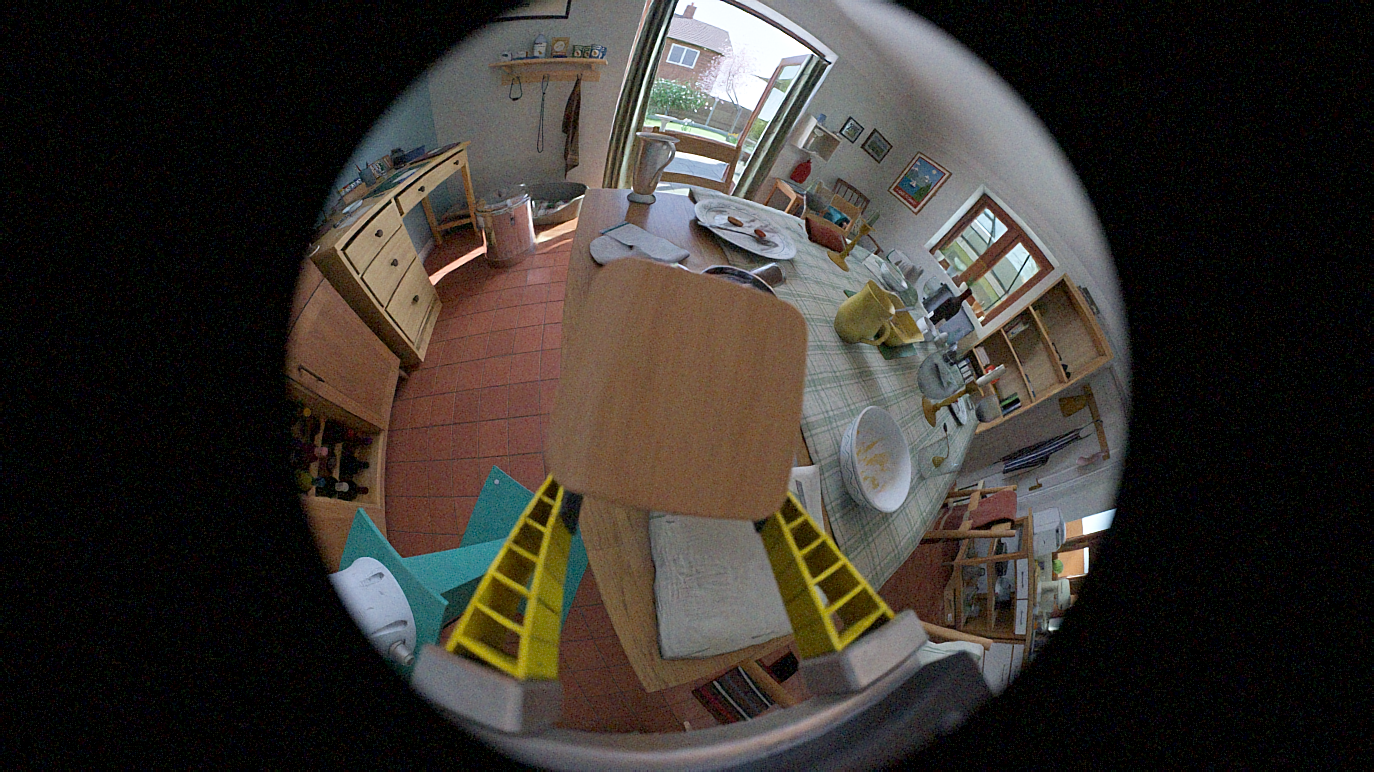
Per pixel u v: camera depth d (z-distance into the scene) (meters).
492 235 0.852
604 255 0.332
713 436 0.058
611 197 0.439
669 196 0.512
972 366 1.325
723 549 0.214
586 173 1.401
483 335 0.885
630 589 0.174
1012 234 0.797
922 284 1.831
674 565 0.195
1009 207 0.663
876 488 0.299
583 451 0.050
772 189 1.938
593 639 0.530
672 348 0.059
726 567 0.206
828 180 1.911
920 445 0.414
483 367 0.834
